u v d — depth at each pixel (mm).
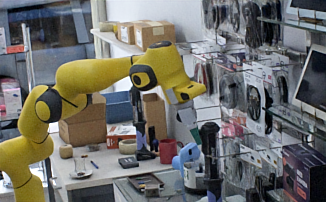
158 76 2163
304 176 1853
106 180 3198
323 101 1796
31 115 2534
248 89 2081
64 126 3764
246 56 2419
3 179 4876
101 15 5004
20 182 2663
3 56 8044
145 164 3346
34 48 8181
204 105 3168
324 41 1980
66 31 8288
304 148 1967
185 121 2171
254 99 2052
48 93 2409
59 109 2407
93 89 2348
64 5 8320
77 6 8338
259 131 2044
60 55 8218
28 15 8213
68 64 2399
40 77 8186
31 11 8227
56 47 8240
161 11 3638
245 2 2156
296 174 1913
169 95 2162
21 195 2682
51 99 2397
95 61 2350
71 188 3163
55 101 2397
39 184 2702
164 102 3619
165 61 2135
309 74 1909
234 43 2529
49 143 2714
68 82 2375
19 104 4743
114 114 4129
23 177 2653
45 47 8211
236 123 2386
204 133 2201
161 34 3269
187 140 3495
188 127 2176
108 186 3231
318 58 1887
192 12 3155
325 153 2063
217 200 2250
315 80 1868
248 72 2072
